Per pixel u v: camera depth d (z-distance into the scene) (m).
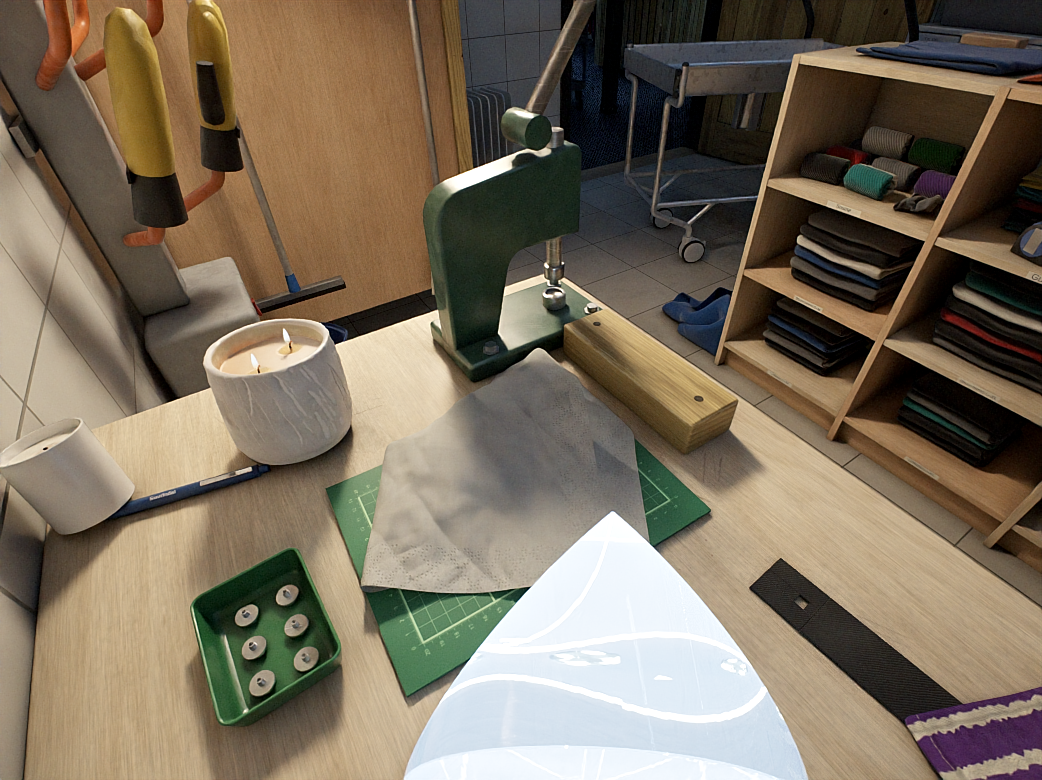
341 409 0.421
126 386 0.726
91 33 1.054
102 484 0.365
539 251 2.404
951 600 0.317
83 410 0.546
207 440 0.447
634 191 2.965
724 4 2.921
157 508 0.392
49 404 0.475
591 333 0.491
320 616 0.319
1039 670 0.282
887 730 0.265
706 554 0.349
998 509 1.130
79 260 0.747
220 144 0.835
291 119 1.352
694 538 0.359
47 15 0.539
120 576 0.348
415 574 0.331
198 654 0.307
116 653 0.307
